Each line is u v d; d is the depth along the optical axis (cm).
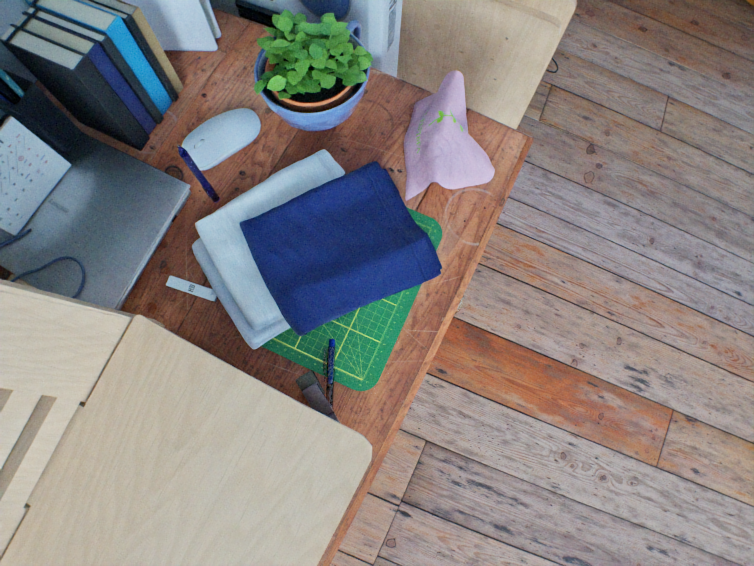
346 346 60.1
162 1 61.3
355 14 66.2
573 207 146.9
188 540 47.4
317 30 56.2
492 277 141.3
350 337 60.3
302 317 57.7
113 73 55.2
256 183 65.7
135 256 61.1
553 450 129.4
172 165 66.4
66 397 47.7
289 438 50.3
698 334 137.3
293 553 47.6
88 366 49.2
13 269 60.6
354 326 60.7
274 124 68.0
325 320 59.0
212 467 49.3
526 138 67.6
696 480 126.9
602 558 122.1
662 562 121.5
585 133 153.4
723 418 131.1
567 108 155.7
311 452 50.1
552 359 135.6
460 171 60.5
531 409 132.2
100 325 48.7
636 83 158.8
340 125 67.9
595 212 146.6
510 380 134.1
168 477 48.8
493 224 65.1
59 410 47.4
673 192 148.6
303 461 49.8
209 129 64.8
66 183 63.7
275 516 48.4
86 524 47.2
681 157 151.9
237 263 60.2
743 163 151.8
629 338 137.0
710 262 142.9
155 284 62.2
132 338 52.0
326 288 58.5
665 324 138.1
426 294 62.1
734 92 158.9
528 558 122.3
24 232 61.5
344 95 58.9
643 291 140.5
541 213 146.3
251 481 49.1
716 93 158.6
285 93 56.6
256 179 65.8
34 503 47.4
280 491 49.0
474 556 122.6
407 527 124.6
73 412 49.4
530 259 142.7
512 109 94.9
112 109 57.6
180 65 70.7
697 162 151.5
